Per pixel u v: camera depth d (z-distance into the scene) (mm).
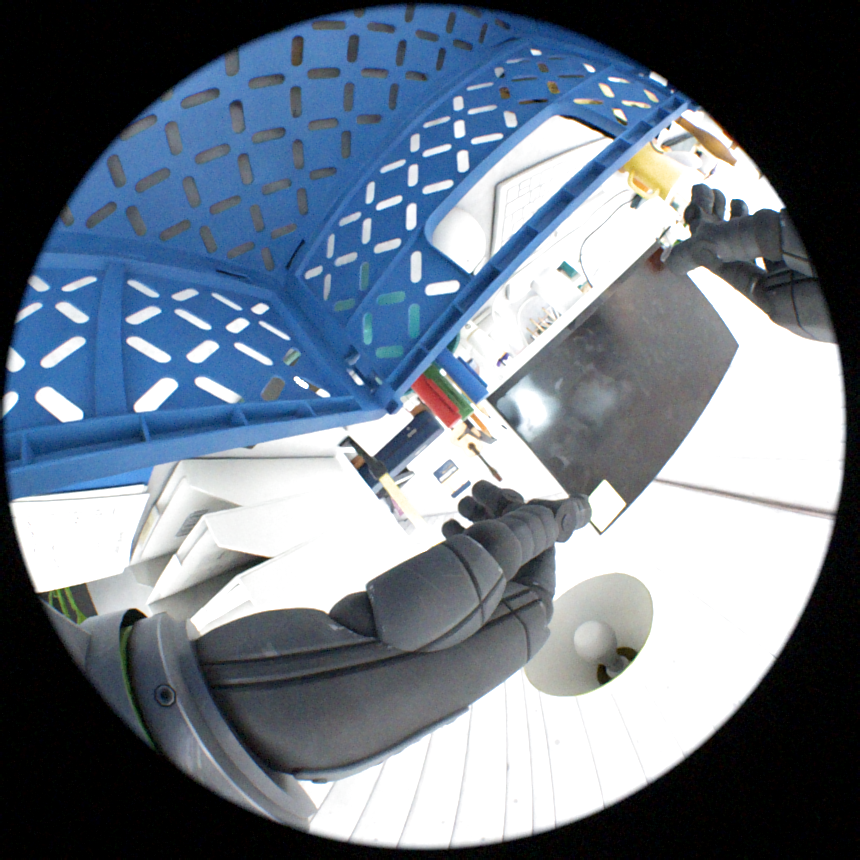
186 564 207
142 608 650
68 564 100
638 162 218
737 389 1513
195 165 55
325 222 115
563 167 195
